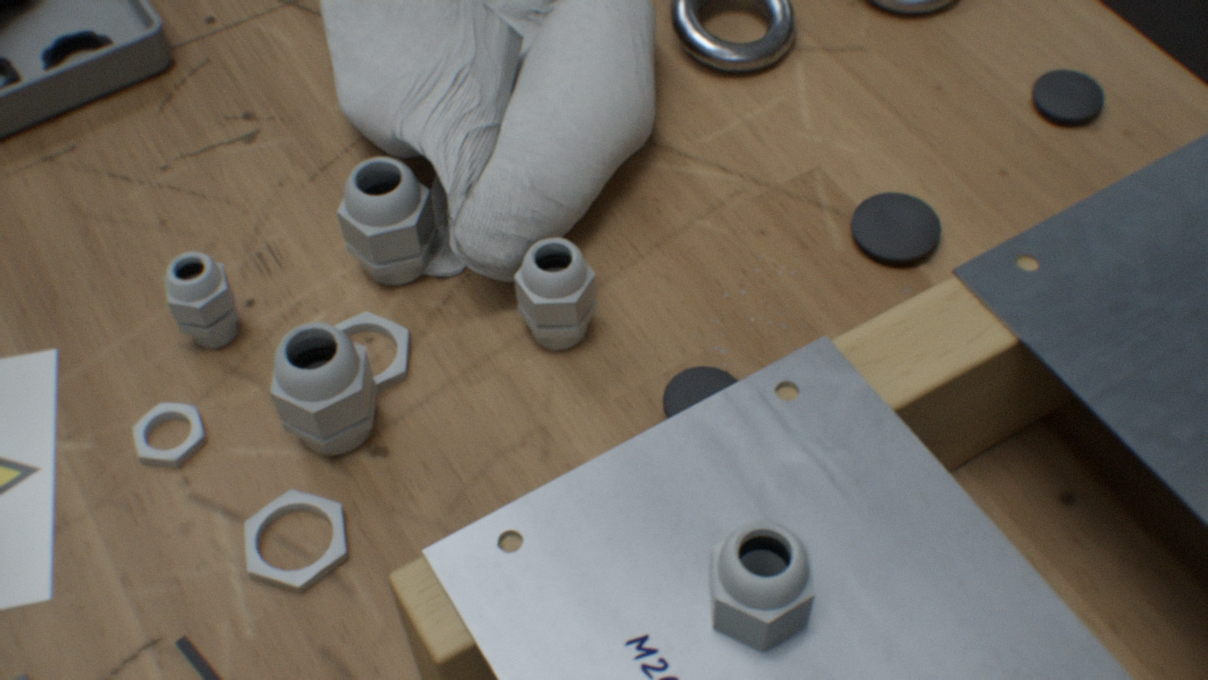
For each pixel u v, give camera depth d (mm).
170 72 567
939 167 529
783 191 522
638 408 464
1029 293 404
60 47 562
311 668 410
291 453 455
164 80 564
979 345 396
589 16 520
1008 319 399
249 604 423
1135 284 406
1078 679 332
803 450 372
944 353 394
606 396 467
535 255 456
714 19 582
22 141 544
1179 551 429
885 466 369
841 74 561
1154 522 435
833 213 515
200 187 528
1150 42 569
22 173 534
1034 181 523
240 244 510
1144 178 431
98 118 552
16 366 478
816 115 547
